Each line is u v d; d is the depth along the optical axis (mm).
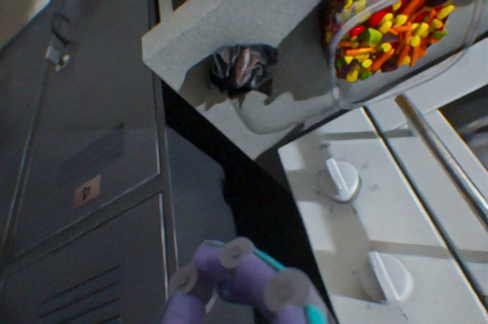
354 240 304
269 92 311
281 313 69
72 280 363
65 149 510
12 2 1038
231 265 89
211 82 288
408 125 302
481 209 226
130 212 358
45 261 408
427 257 267
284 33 285
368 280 264
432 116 314
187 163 398
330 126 371
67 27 778
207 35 272
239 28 273
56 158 514
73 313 339
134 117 438
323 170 328
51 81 678
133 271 318
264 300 77
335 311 288
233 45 275
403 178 304
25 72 810
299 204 350
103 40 617
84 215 404
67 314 342
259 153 424
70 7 838
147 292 297
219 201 428
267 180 675
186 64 291
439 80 325
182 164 386
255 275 82
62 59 680
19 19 1083
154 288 294
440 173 289
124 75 507
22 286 412
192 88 314
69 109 567
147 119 419
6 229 504
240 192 509
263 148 417
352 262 297
